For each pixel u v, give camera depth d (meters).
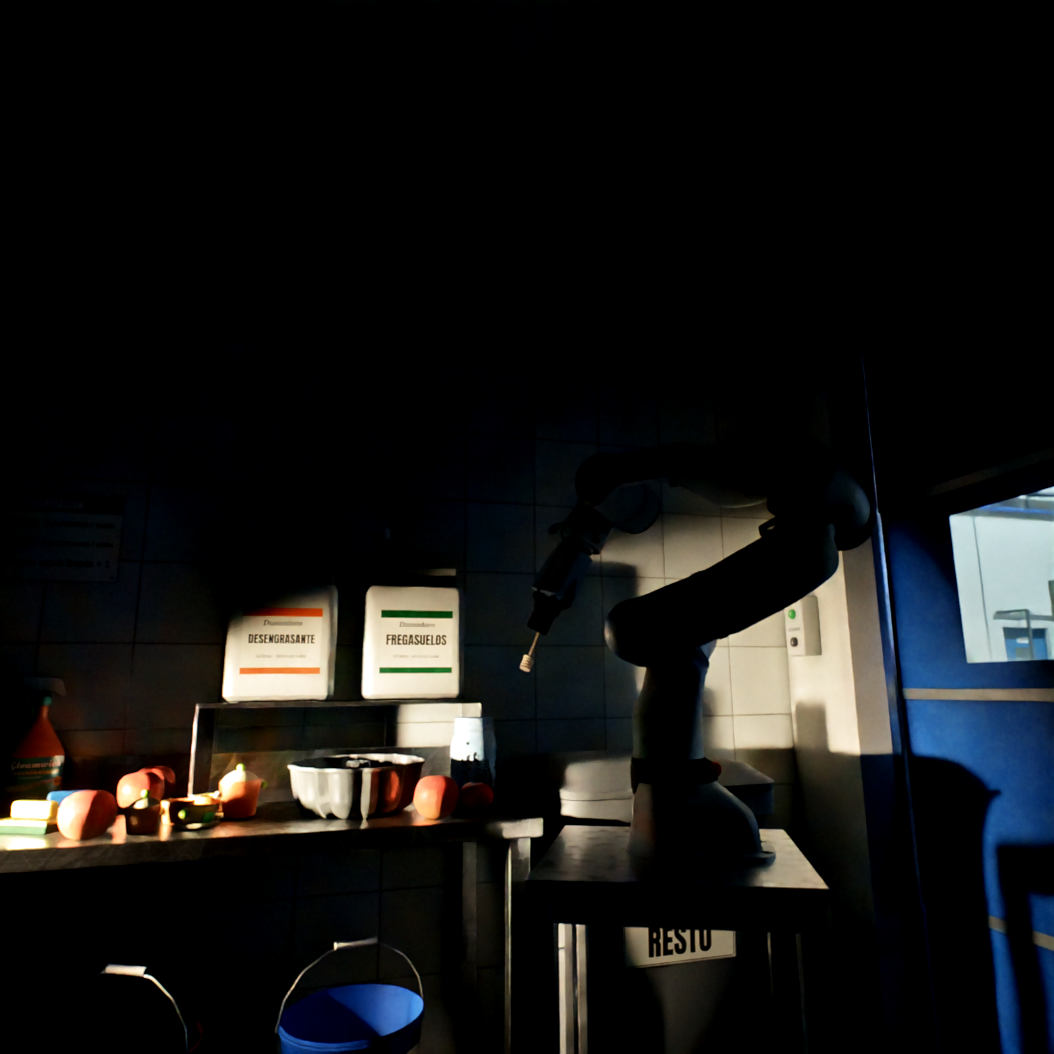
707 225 2.518
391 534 2.008
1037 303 1.679
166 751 1.759
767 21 2.192
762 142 2.549
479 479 2.108
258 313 2.032
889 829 1.924
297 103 2.186
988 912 1.745
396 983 1.799
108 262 1.948
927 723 1.949
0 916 1.610
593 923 0.966
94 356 1.886
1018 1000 1.669
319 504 1.970
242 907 1.740
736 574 1.098
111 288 1.937
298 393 2.012
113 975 1.646
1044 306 1.661
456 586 2.030
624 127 2.501
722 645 2.218
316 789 1.366
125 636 1.782
